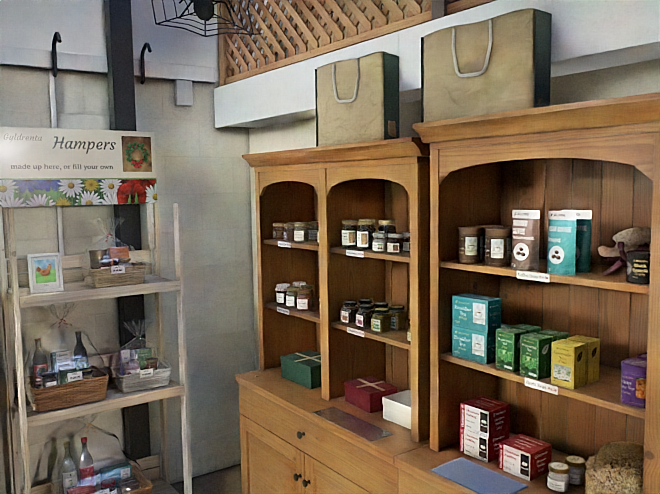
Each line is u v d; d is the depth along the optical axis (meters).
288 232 3.170
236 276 4.104
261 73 3.492
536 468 2.094
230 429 4.156
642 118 1.599
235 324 4.124
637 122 1.618
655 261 1.610
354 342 2.958
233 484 3.921
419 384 2.382
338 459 2.610
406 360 2.955
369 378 2.911
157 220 3.590
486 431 2.212
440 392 2.325
